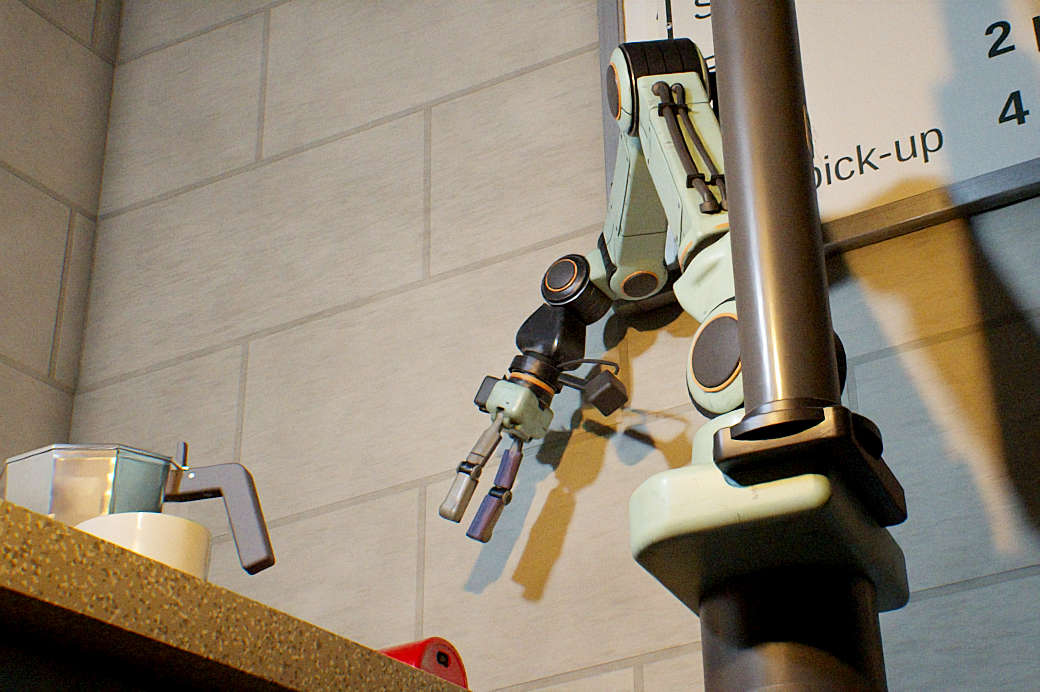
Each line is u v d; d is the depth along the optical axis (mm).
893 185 1472
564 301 1466
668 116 1219
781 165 1016
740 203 1012
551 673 1428
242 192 1827
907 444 1379
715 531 932
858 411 1410
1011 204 1433
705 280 1125
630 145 1336
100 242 1885
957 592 1310
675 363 1506
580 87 1691
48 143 1872
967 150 1455
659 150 1218
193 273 1806
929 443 1372
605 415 1407
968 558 1318
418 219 1707
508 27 1768
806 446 916
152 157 1909
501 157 1696
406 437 1597
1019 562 1300
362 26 1860
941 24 1522
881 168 1484
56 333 1803
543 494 1506
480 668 1459
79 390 1801
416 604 1513
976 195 1426
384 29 1843
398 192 1734
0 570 820
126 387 1775
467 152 1718
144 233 1862
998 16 1500
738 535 938
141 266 1842
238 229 1806
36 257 1809
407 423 1603
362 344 1668
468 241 1667
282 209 1792
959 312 1410
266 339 1723
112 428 1758
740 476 935
